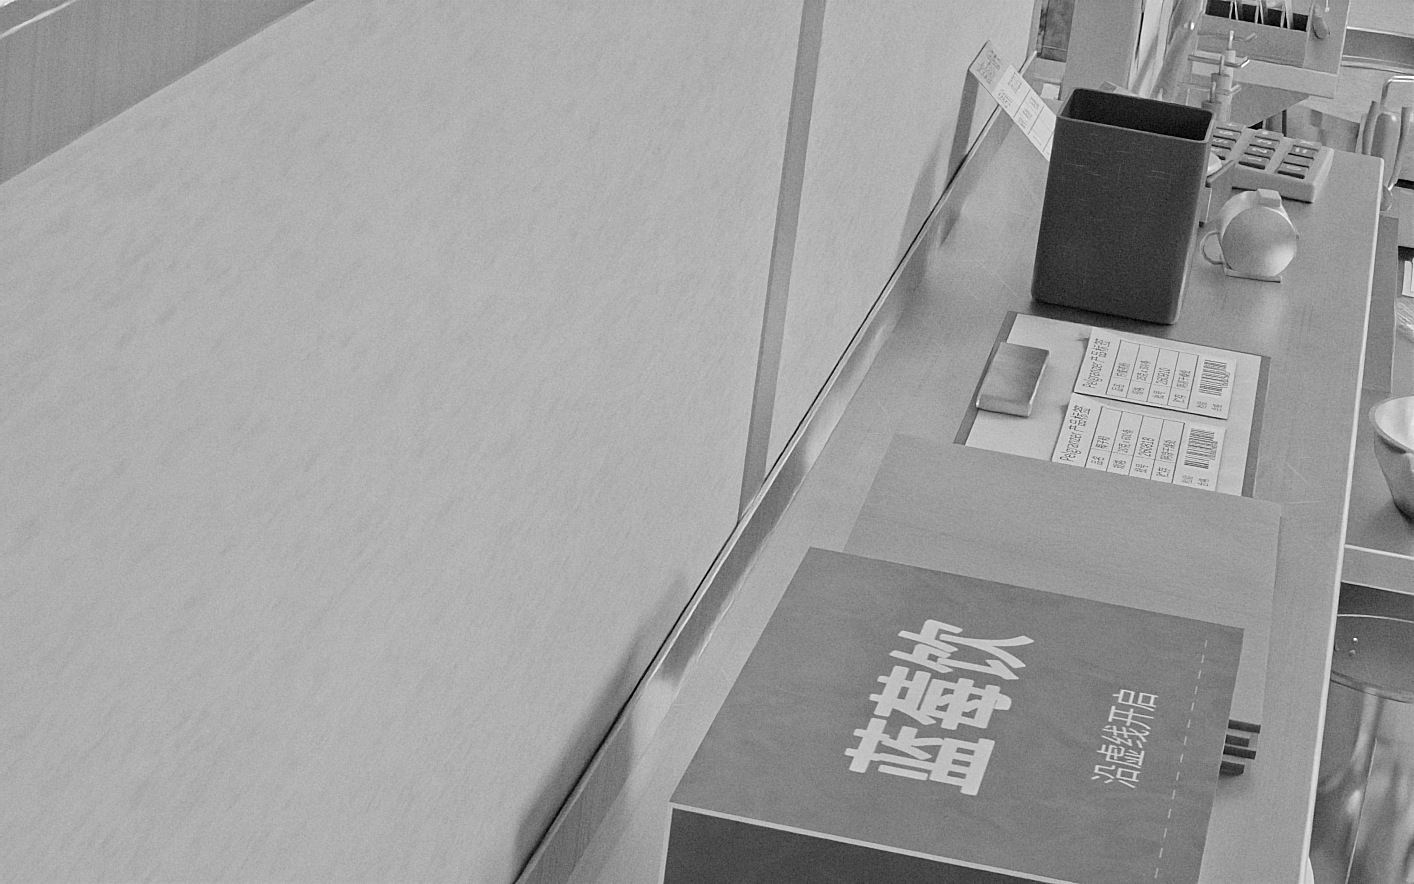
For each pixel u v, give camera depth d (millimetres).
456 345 856
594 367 1029
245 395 689
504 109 860
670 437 1178
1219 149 2107
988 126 2032
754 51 1205
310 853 803
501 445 925
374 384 786
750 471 1364
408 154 779
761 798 1015
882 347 1698
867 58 1490
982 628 1162
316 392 740
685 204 1128
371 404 786
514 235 896
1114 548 1421
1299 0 4249
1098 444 1582
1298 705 1328
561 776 1094
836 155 1450
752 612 1353
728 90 1168
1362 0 7957
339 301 745
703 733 1238
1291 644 1388
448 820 943
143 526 640
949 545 1402
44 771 609
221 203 652
